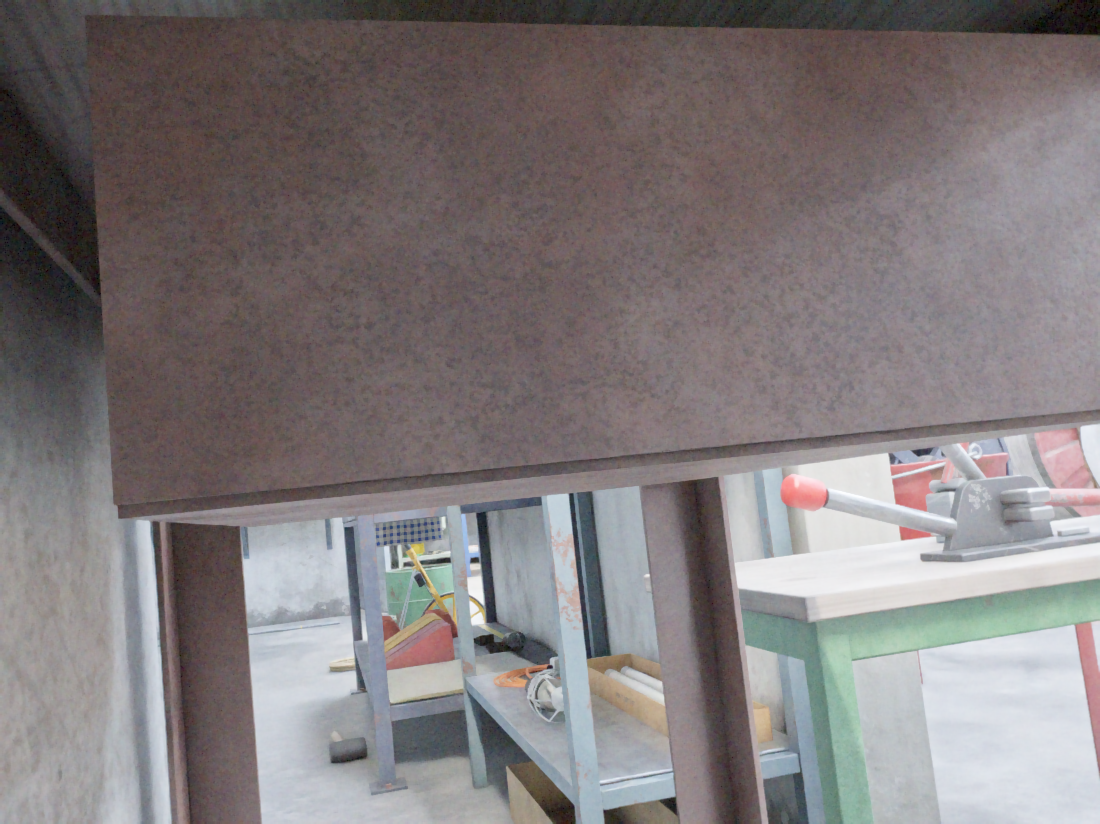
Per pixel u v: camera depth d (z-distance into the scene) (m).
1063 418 0.269
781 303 0.248
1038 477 6.191
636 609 2.139
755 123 0.253
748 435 0.241
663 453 0.239
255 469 0.212
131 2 0.283
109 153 0.213
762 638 0.896
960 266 0.263
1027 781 1.888
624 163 0.243
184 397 0.210
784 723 1.480
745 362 0.244
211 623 0.645
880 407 0.251
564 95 0.241
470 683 2.195
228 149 0.220
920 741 1.362
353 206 0.225
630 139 0.244
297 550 7.079
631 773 1.336
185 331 0.212
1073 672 2.767
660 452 0.239
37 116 0.349
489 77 0.237
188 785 0.629
